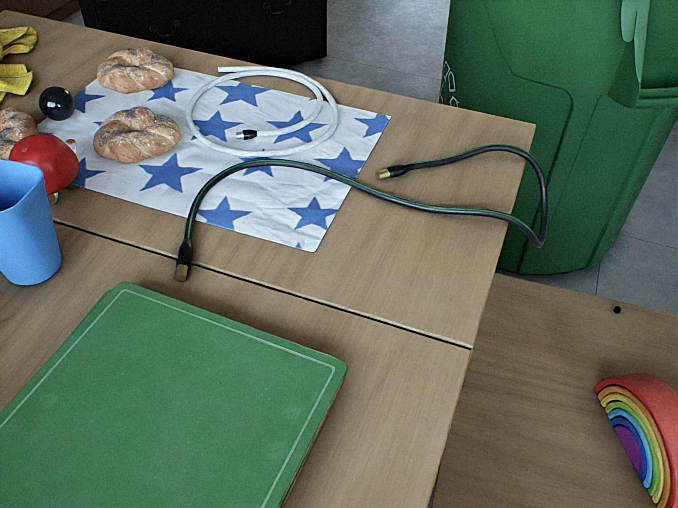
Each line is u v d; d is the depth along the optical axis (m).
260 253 0.609
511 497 0.753
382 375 0.515
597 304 0.966
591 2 1.085
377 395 0.502
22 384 0.503
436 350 0.533
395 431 0.480
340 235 0.629
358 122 0.766
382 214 0.652
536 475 0.773
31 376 0.508
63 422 0.453
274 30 2.174
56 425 0.452
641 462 0.768
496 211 0.639
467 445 0.799
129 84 0.784
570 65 1.174
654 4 1.072
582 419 0.828
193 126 0.741
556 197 1.397
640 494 0.759
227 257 0.604
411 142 0.741
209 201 0.659
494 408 0.837
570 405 0.842
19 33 0.880
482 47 1.283
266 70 0.835
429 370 0.519
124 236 0.622
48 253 0.561
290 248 0.615
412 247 0.619
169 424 0.454
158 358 0.493
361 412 0.491
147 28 1.969
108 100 0.789
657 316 0.952
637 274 1.630
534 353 0.900
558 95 1.239
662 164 1.958
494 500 0.750
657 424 0.727
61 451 0.438
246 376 0.483
